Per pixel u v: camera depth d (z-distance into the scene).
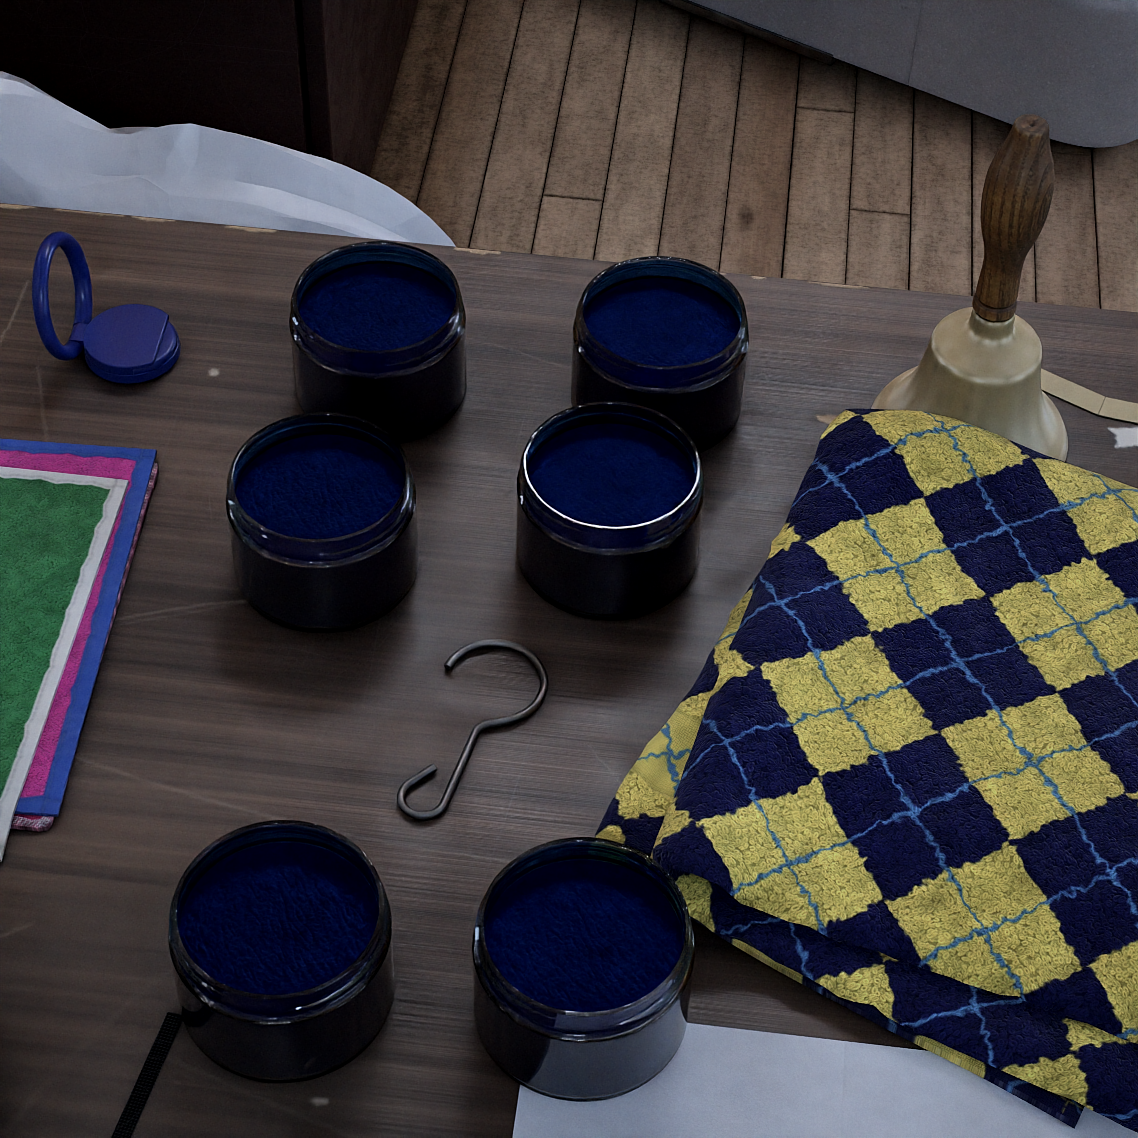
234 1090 0.737
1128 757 0.794
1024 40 2.161
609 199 2.183
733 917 0.767
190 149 1.531
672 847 0.761
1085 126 2.194
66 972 0.764
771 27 2.316
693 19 2.380
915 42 2.232
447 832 0.806
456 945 0.775
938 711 0.806
